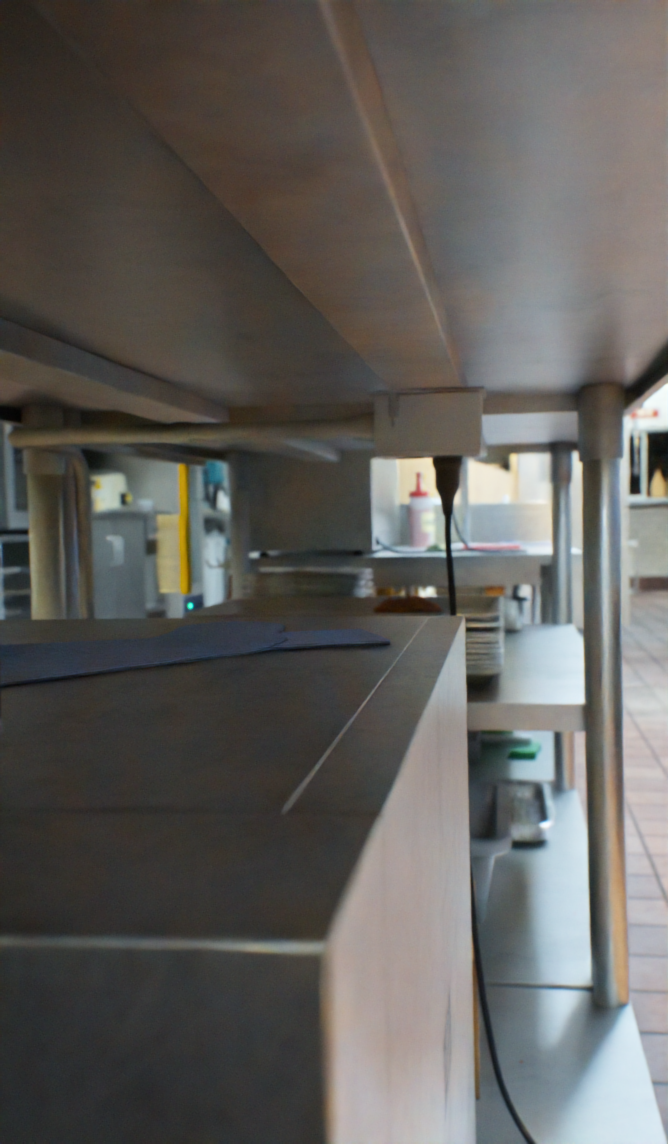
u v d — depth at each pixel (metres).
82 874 0.283
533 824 1.989
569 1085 1.176
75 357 0.962
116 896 0.266
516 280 0.728
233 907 0.256
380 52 0.370
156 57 0.309
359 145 0.383
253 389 1.299
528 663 1.780
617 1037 1.279
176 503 8.042
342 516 2.517
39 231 0.587
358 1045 0.273
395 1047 0.355
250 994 0.237
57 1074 0.244
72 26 0.290
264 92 0.335
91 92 0.400
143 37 0.297
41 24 0.347
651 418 11.758
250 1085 0.238
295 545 2.535
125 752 0.429
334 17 0.291
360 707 0.517
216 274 0.691
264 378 1.199
